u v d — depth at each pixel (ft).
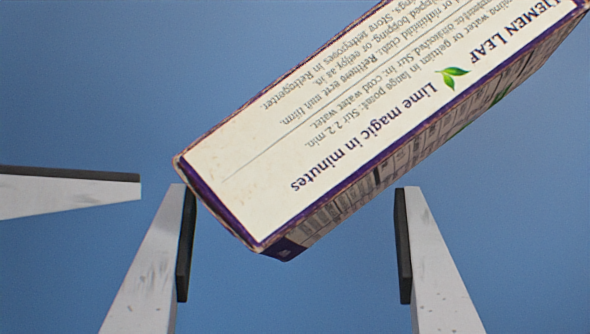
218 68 1.515
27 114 1.479
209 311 1.512
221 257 1.515
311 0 1.534
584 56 1.588
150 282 0.859
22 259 1.477
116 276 1.494
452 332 0.836
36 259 1.479
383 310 1.545
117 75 1.496
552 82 1.581
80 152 1.489
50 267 1.482
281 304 1.526
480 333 0.837
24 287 1.477
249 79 1.521
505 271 1.569
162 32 1.505
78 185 0.787
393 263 1.547
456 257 1.560
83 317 1.488
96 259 1.491
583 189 1.586
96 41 1.492
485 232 1.566
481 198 1.565
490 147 1.568
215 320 1.513
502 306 1.569
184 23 1.509
